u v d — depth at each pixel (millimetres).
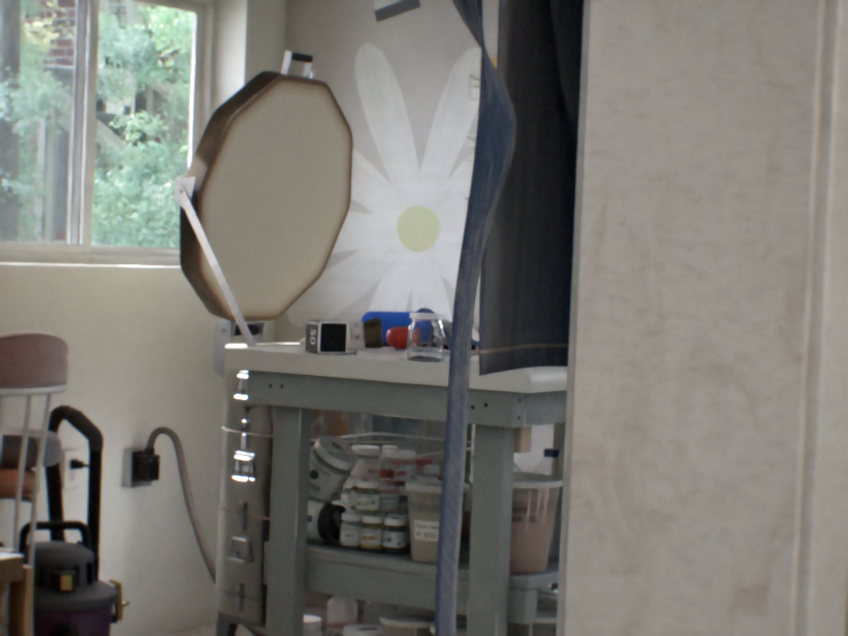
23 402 5995
